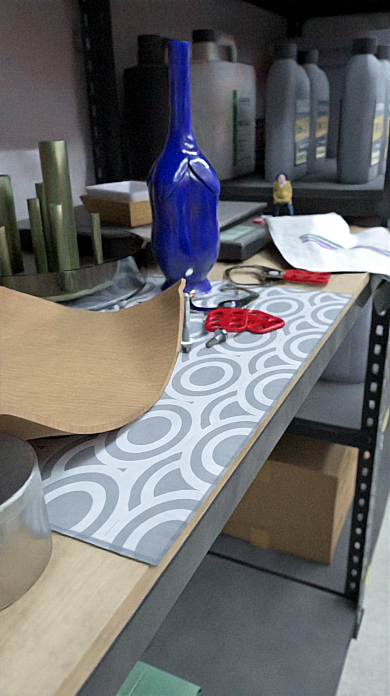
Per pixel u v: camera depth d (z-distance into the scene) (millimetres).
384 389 1047
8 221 644
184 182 572
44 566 254
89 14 1032
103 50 1055
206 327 512
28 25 936
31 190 998
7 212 641
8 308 527
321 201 991
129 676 846
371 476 1135
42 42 970
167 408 390
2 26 888
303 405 1218
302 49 1448
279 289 640
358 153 999
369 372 1057
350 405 1212
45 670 210
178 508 292
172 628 1213
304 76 1052
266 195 1031
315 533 1345
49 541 260
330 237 780
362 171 1009
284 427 441
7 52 905
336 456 1335
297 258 725
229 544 1443
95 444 350
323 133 1220
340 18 1742
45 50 979
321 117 1188
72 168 1089
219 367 450
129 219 774
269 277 673
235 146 1139
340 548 1419
